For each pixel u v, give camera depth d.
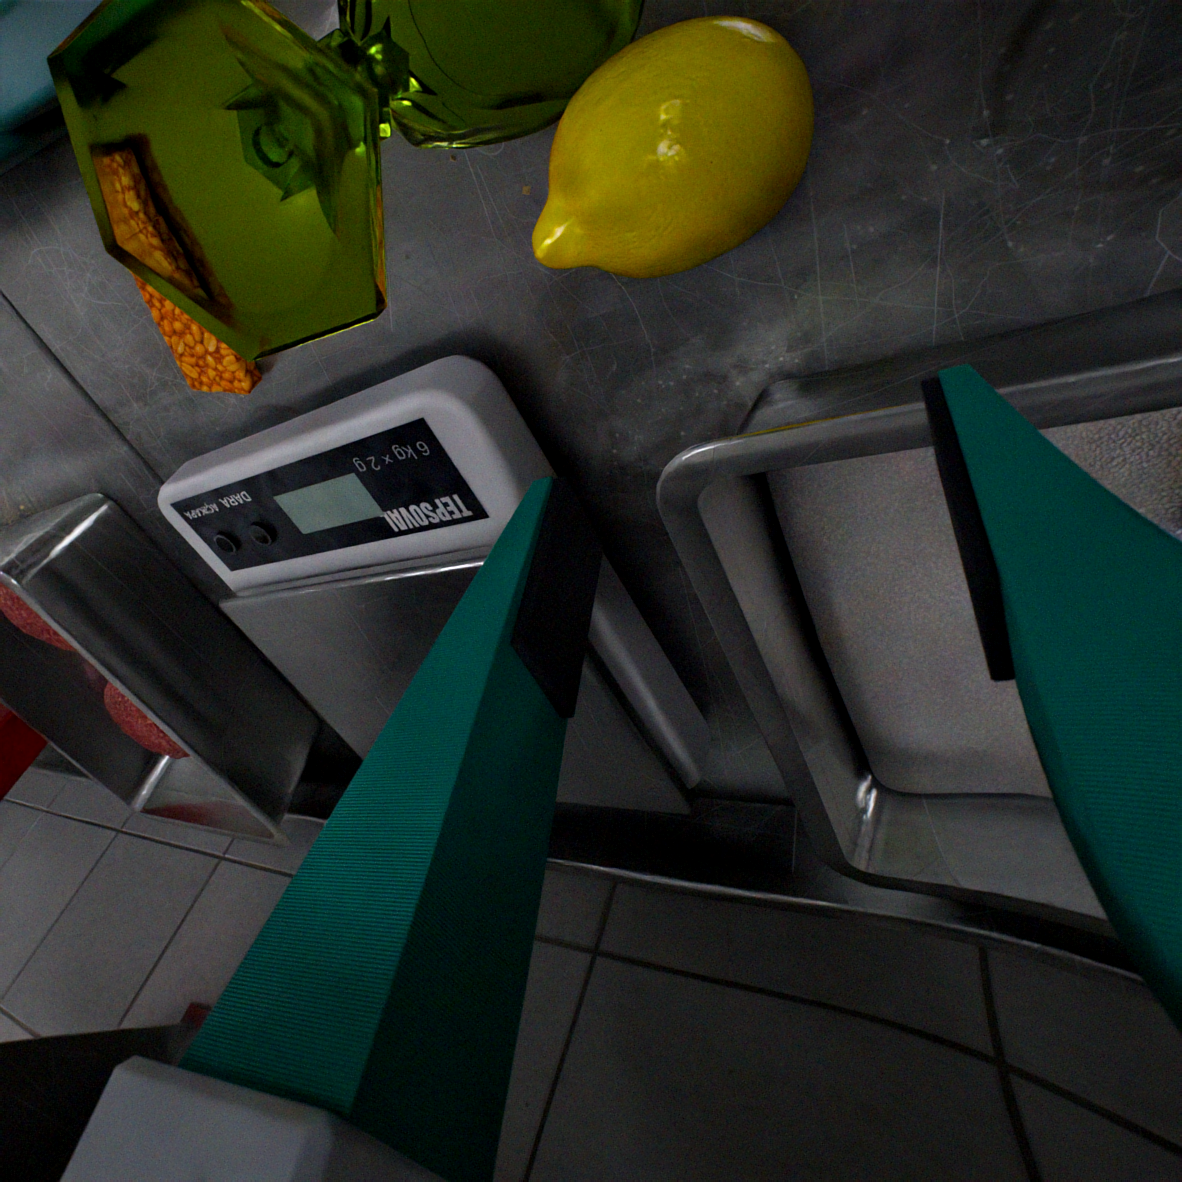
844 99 0.215
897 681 0.316
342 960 0.069
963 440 0.077
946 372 0.087
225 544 0.446
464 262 0.305
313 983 0.069
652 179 0.194
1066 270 0.222
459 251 0.303
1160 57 0.195
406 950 0.067
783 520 0.292
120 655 0.540
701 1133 0.384
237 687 0.612
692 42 0.188
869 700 0.330
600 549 0.119
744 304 0.269
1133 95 0.198
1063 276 0.223
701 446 0.240
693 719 0.410
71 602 0.520
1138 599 0.057
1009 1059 0.353
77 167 0.357
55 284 0.423
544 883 0.540
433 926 0.071
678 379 0.300
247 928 0.661
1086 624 0.057
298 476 0.376
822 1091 0.372
